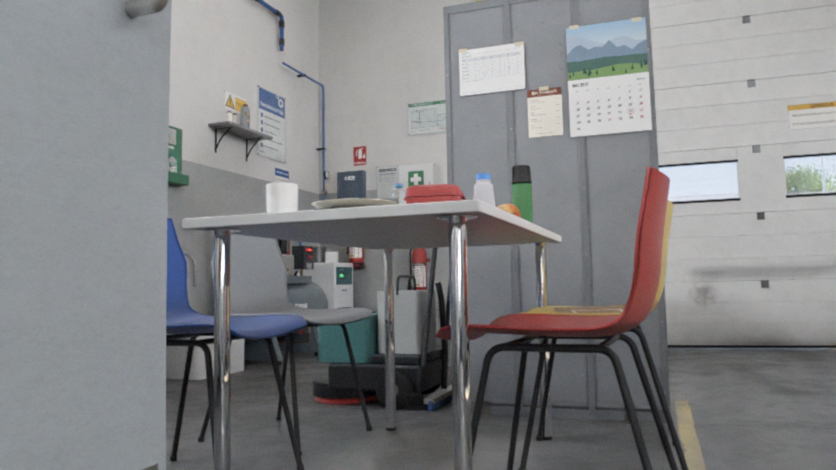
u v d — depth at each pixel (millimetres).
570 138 2755
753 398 2990
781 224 5030
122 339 832
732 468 1900
